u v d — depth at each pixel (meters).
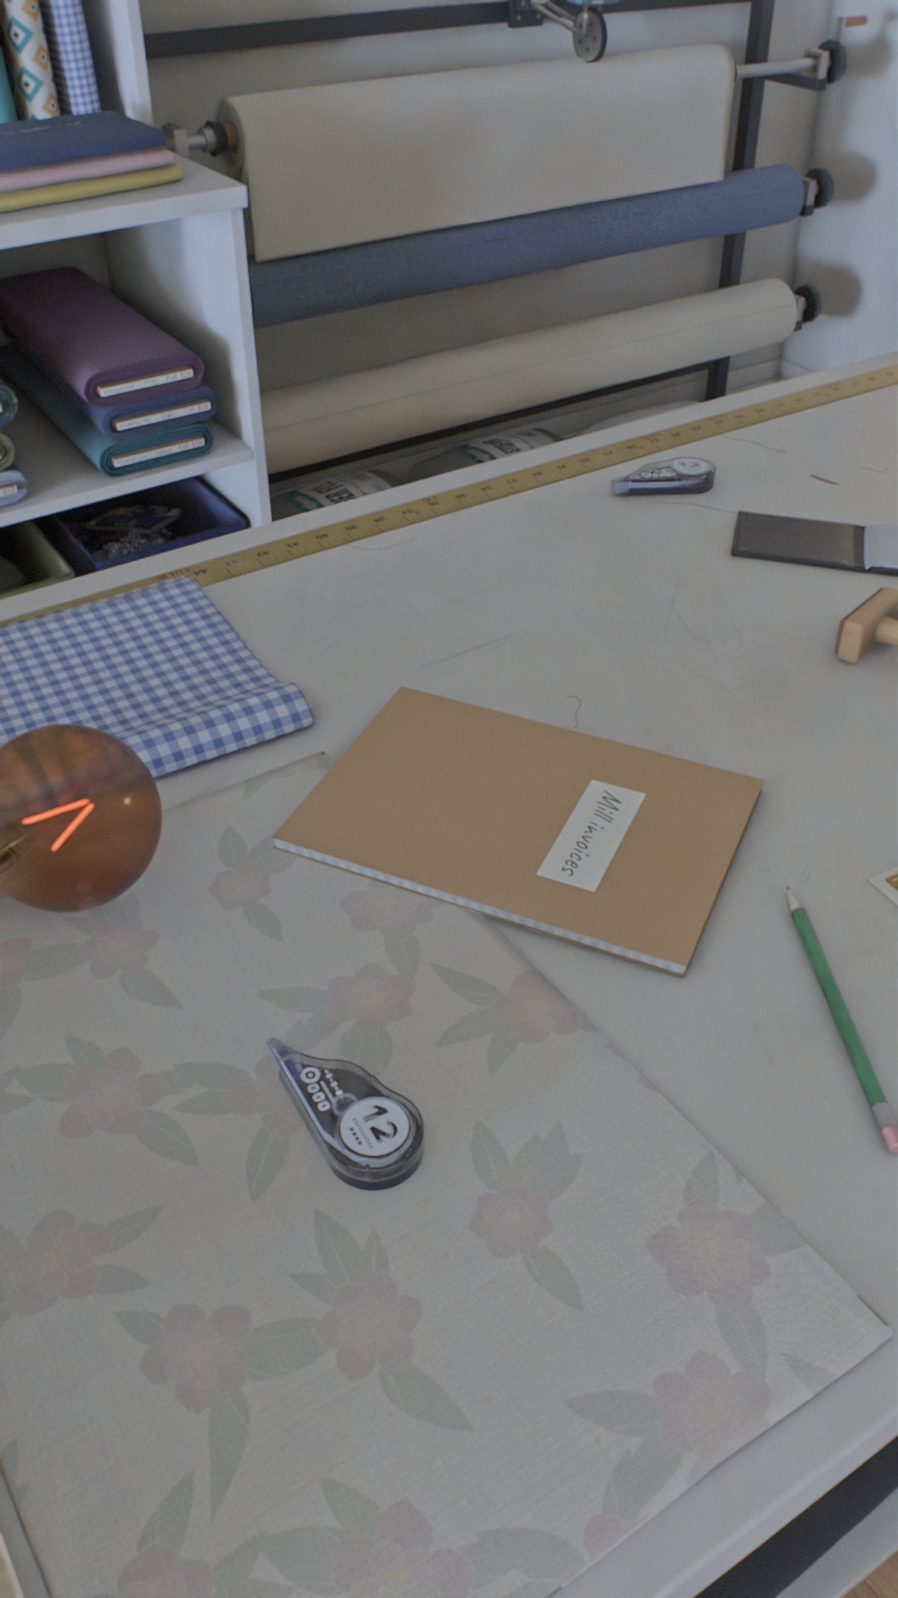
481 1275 0.493
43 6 1.935
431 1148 0.539
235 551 0.958
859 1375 0.462
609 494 1.031
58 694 0.803
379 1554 0.413
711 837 0.686
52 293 2.195
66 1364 0.464
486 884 0.656
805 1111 0.555
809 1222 0.512
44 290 2.209
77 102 1.998
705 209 2.751
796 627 0.870
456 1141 0.542
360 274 2.386
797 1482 0.432
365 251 2.389
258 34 2.316
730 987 0.612
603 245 2.656
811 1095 0.562
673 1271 0.494
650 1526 0.421
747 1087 0.566
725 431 1.131
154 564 0.942
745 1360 0.465
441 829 0.690
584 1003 0.605
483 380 2.640
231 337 2.011
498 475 1.060
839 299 3.338
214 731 0.752
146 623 0.869
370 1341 0.472
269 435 2.433
